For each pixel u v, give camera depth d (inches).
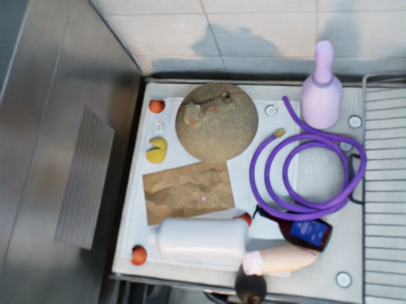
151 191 44.58
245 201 42.36
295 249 38.28
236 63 49.66
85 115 40.71
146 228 43.38
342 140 41.47
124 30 45.99
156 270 41.78
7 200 31.04
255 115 41.47
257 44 45.38
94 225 43.18
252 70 50.74
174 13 42.05
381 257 38.30
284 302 41.95
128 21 44.29
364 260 36.48
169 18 42.90
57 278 37.53
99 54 43.14
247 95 42.22
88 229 42.16
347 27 40.73
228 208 42.39
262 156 43.61
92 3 42.14
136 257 41.58
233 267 40.44
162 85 48.81
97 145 43.22
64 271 38.55
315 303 38.20
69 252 39.22
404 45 42.32
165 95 48.28
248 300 37.14
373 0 36.74
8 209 31.18
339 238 39.53
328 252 39.30
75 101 39.22
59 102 36.80
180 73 53.70
